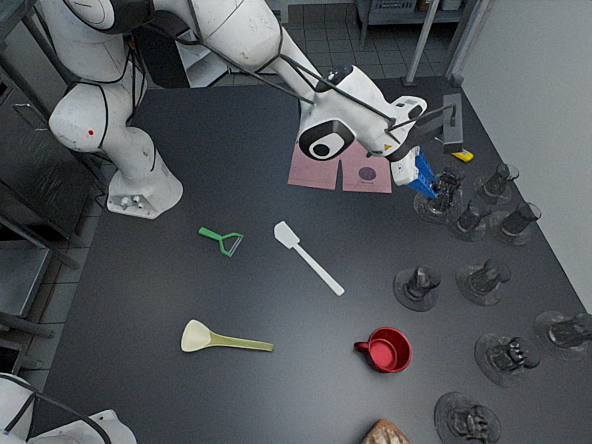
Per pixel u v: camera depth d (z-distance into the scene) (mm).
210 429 647
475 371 699
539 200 892
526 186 937
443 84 1257
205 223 917
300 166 1028
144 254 865
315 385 688
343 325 756
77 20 483
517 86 950
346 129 558
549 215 861
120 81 639
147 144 788
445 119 546
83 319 771
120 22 414
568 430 639
